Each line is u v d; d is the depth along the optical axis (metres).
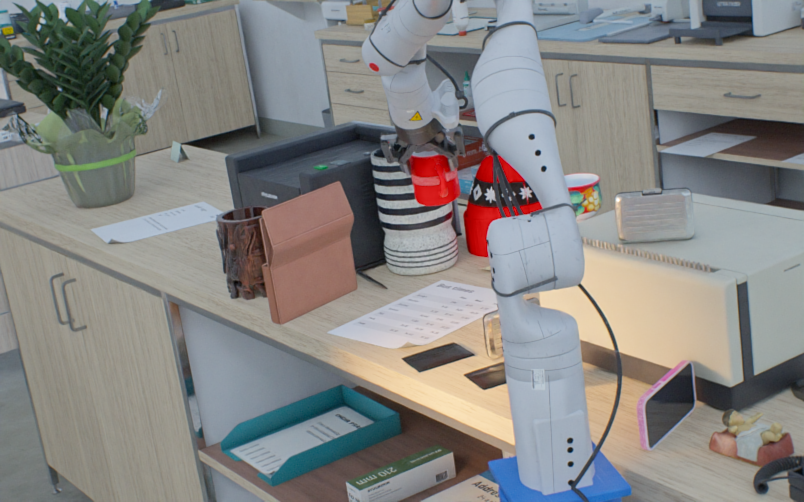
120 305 3.132
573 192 2.502
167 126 8.564
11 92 7.963
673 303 1.812
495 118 1.578
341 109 6.878
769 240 1.863
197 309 2.752
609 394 1.914
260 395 3.080
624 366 1.943
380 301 2.452
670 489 1.633
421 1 1.788
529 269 1.495
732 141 4.927
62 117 3.468
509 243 1.495
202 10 8.556
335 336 2.308
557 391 1.540
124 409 3.323
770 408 1.800
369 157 2.603
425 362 2.118
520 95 1.575
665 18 5.244
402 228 2.531
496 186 1.716
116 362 3.272
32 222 3.459
